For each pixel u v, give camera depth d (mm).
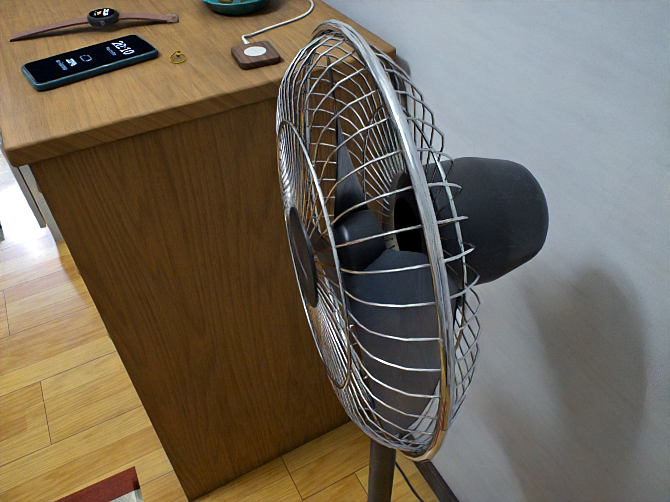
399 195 441
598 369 596
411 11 673
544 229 421
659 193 458
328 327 393
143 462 1205
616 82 459
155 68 665
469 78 620
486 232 398
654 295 498
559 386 667
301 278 446
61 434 1259
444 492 1084
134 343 792
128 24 771
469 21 589
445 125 691
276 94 648
